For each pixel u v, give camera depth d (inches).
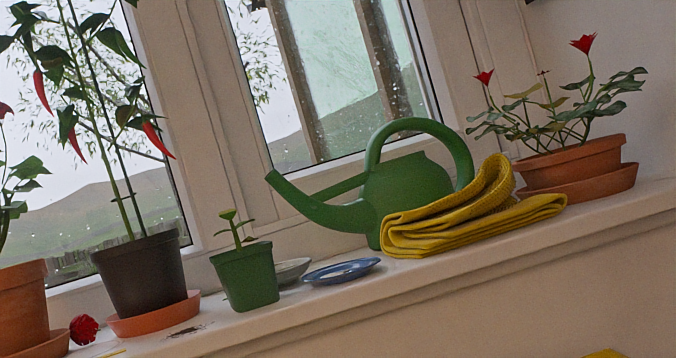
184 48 33.08
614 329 24.22
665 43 26.09
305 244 33.54
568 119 24.39
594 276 24.15
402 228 25.23
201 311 27.63
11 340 25.39
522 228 23.84
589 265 24.14
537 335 24.07
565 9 30.82
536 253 23.46
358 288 22.31
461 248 23.48
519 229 23.81
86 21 28.02
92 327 27.46
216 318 24.44
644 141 28.56
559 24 31.49
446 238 23.19
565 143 33.56
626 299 24.23
